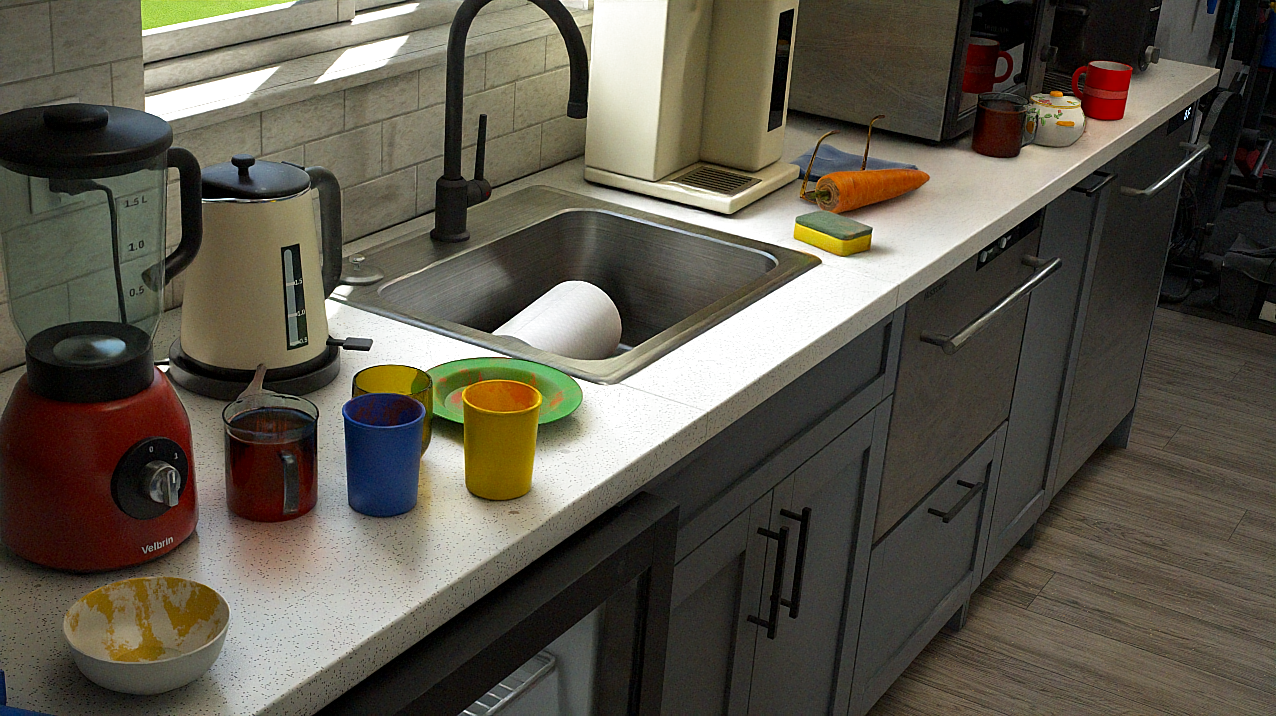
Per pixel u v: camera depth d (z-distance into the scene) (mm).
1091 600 3340
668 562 1752
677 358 1965
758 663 2260
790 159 2762
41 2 1716
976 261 2617
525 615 1521
